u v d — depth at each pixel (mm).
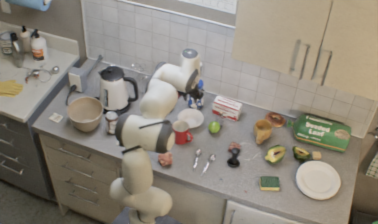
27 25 2797
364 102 2260
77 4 2538
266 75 2386
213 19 2289
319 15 1726
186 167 2226
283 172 2229
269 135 2339
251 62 1997
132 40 2559
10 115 2418
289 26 1810
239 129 2418
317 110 2410
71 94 2542
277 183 2143
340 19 1701
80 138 2319
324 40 1790
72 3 2546
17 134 2574
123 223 2147
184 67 1941
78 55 2792
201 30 2348
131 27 2499
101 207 2732
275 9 1783
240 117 2480
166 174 2193
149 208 1802
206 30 2337
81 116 2395
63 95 2533
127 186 1724
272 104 2498
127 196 1777
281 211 2070
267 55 1942
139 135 1620
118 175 2426
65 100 2506
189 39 2414
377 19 1637
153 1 2345
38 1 2455
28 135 2532
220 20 2277
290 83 2362
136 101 2527
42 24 2743
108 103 2398
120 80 2335
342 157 2311
